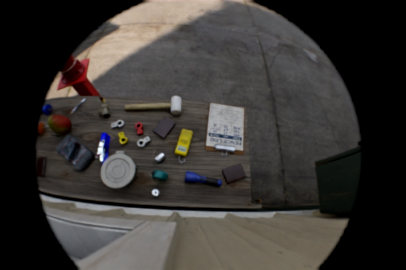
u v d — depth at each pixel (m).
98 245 0.214
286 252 0.196
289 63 2.321
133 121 0.805
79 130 0.759
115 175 0.617
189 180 0.699
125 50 2.045
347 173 0.414
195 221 0.466
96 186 0.690
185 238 0.276
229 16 2.574
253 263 0.166
